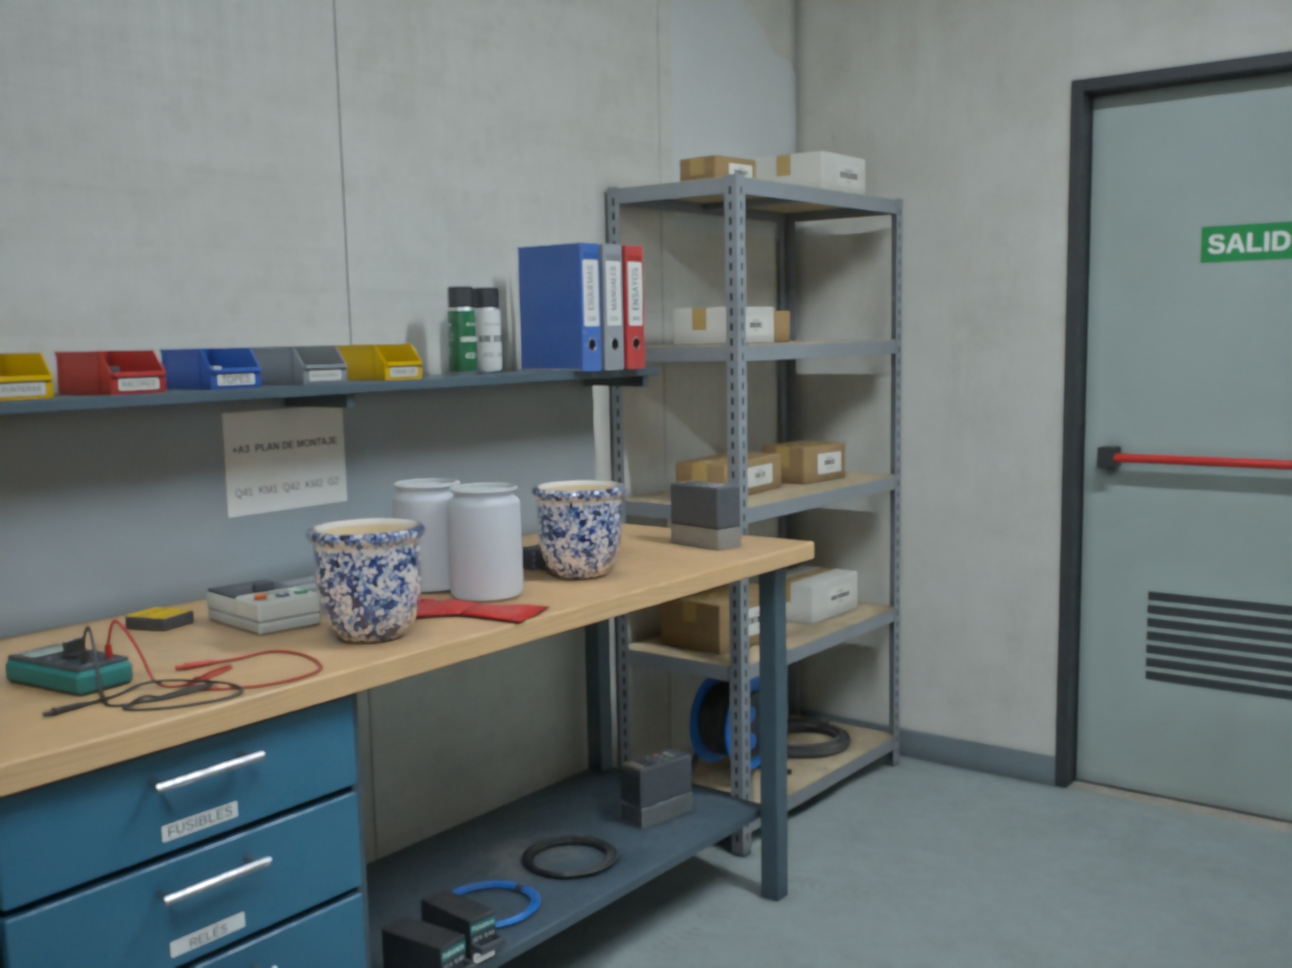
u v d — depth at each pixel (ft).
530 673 11.085
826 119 13.677
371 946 8.255
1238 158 11.471
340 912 6.699
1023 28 12.292
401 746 9.957
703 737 12.129
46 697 6.102
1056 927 9.912
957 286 13.001
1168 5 11.482
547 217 10.880
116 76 7.770
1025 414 12.725
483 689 10.637
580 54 11.076
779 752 10.314
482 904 8.834
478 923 7.952
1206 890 10.506
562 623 7.793
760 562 9.533
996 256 12.717
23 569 7.410
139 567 7.988
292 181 8.822
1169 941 9.652
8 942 5.307
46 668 6.213
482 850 9.762
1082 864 11.060
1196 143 11.669
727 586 12.375
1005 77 12.453
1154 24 11.572
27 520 7.410
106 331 7.826
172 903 5.757
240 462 8.516
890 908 10.293
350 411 9.217
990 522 13.081
